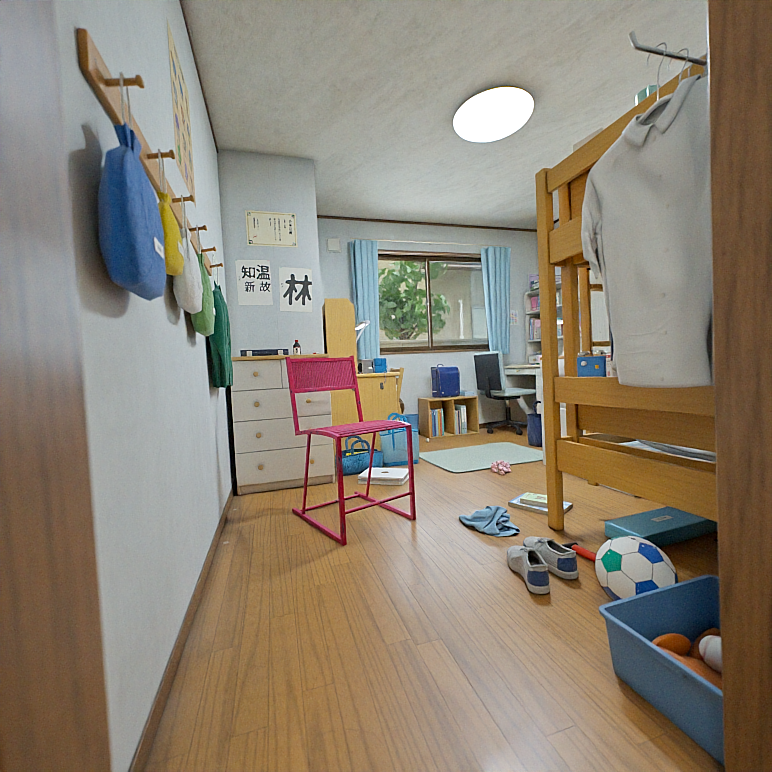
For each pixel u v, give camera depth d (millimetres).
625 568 1075
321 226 3973
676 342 925
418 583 1321
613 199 1062
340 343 3038
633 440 1821
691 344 882
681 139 886
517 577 1328
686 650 912
